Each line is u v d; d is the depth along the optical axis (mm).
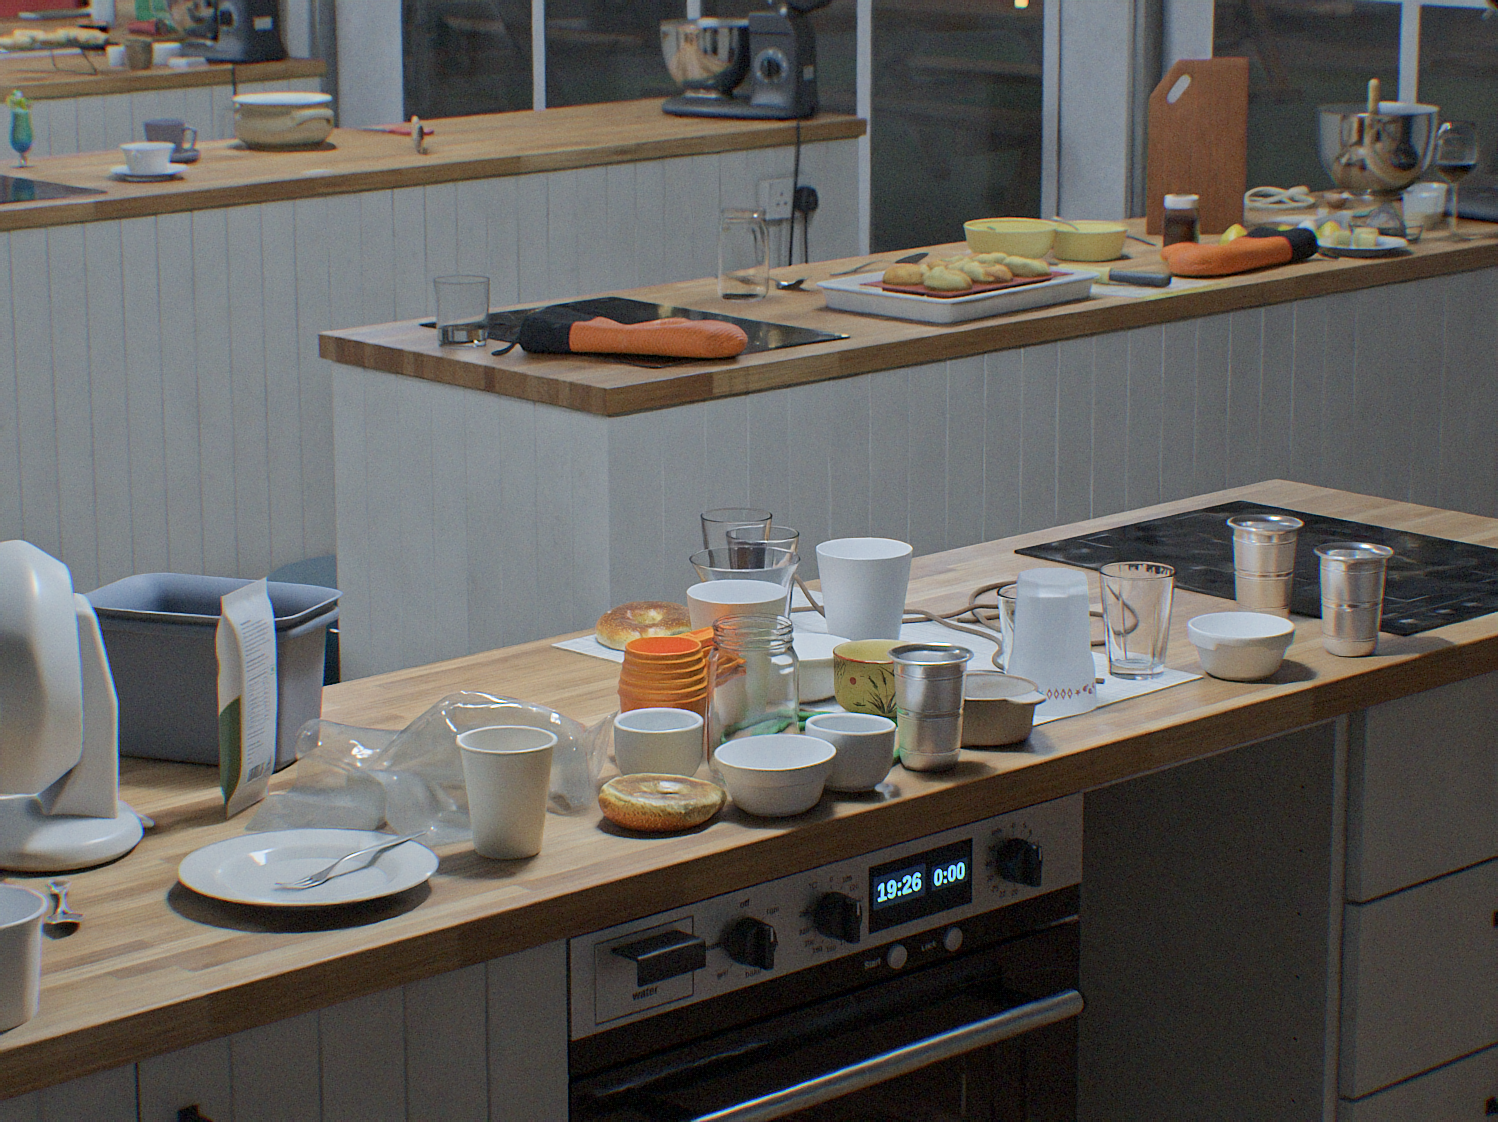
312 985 2769
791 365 5313
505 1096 2938
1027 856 3285
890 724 3201
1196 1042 3826
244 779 3118
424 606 5467
